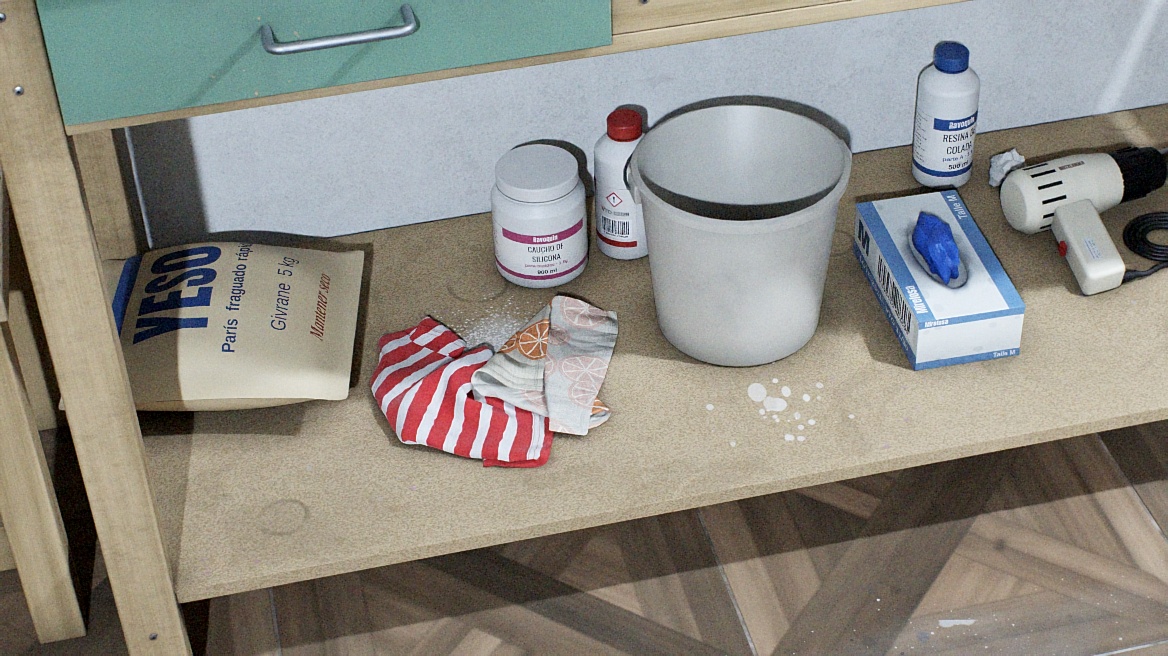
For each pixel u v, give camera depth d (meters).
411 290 2.273
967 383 2.108
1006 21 2.419
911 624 2.055
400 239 2.352
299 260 2.155
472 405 2.062
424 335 2.192
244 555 1.944
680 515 2.195
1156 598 2.071
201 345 2.038
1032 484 2.214
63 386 1.713
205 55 1.530
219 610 2.106
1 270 1.824
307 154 2.309
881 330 2.184
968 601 2.078
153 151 2.260
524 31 1.581
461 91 2.304
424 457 2.047
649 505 1.983
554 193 2.193
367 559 1.940
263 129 2.275
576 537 2.174
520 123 2.350
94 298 1.666
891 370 2.130
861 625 2.057
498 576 2.131
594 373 2.138
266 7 1.517
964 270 2.172
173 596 1.893
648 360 2.158
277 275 2.117
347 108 2.284
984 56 2.443
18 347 2.266
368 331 2.216
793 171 2.183
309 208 2.355
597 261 2.304
